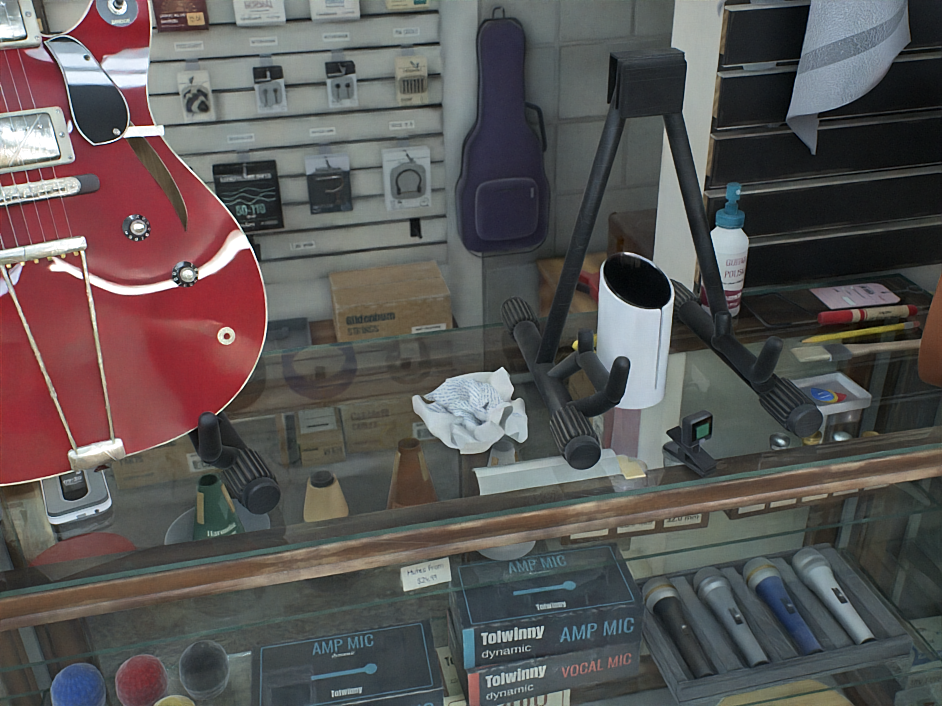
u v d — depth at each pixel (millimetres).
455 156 2538
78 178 811
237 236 884
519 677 1239
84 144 818
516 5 2383
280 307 2642
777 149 1211
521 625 1200
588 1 2416
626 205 2718
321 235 2545
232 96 2324
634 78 947
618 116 978
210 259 875
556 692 1367
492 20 2348
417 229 2592
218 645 1280
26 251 791
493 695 1244
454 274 2707
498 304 2785
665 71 951
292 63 2316
